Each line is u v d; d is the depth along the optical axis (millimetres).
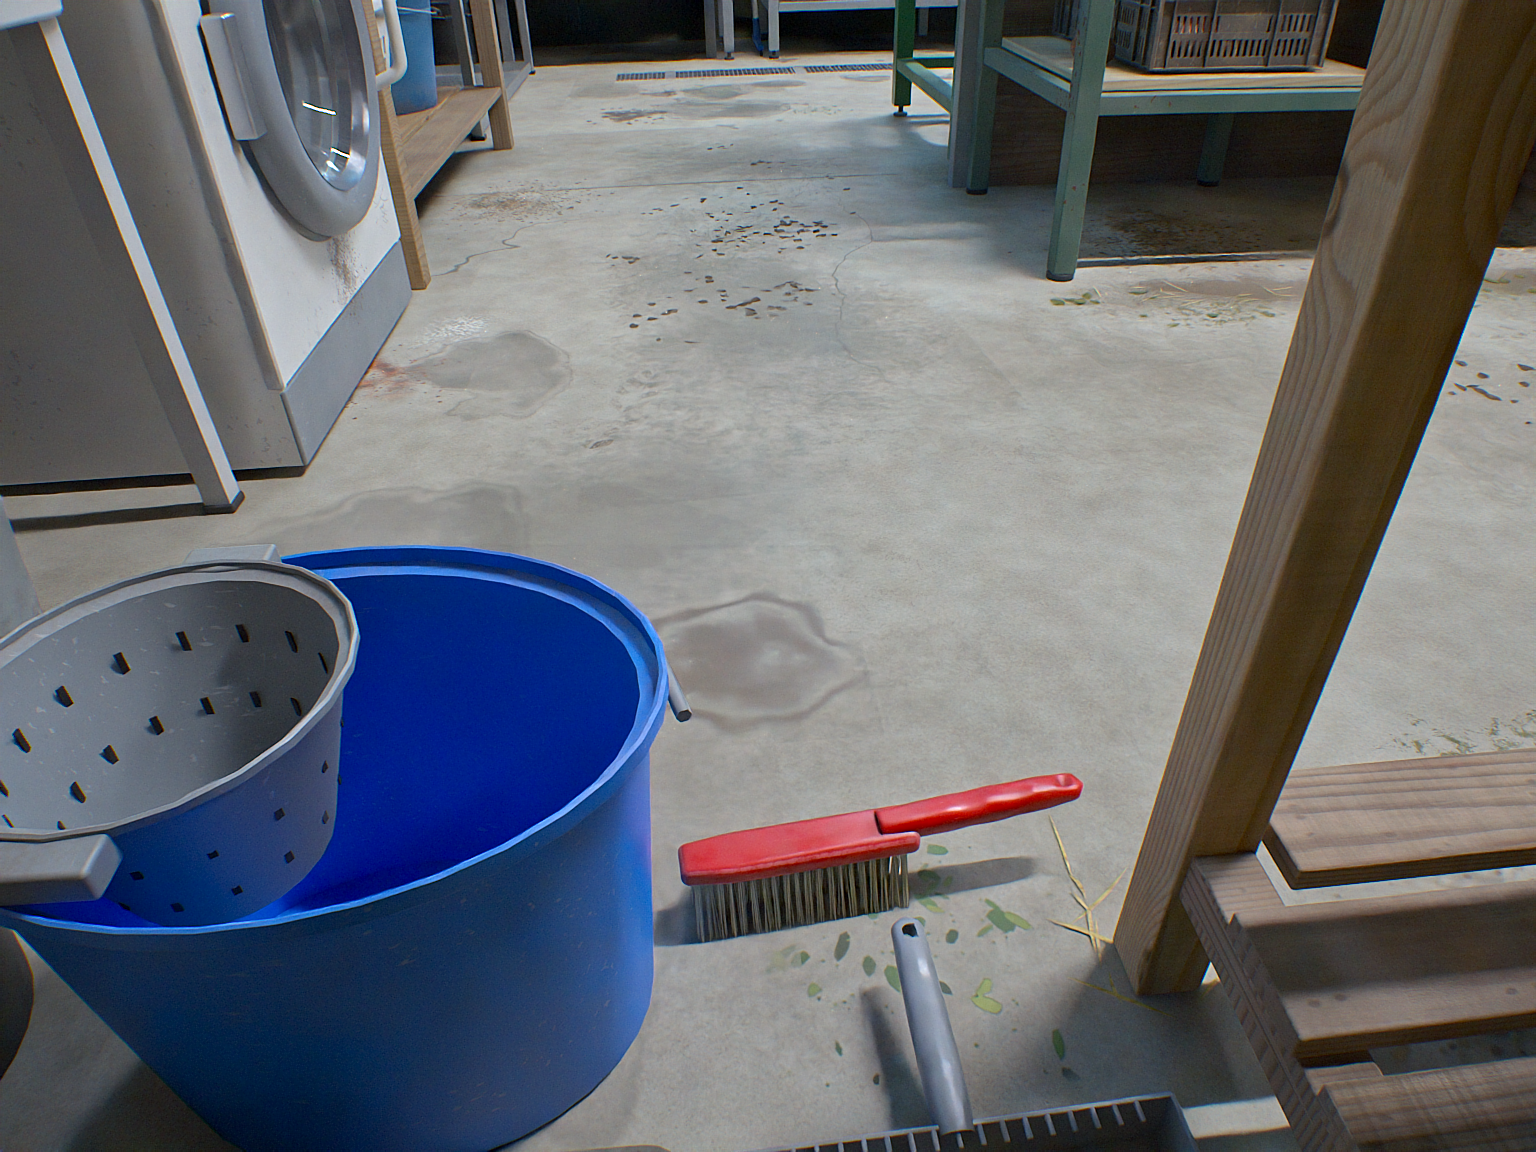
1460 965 461
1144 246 1863
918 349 1481
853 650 913
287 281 1164
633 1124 568
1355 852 517
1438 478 1140
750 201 2182
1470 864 520
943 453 1216
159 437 1162
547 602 575
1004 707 846
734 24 4463
